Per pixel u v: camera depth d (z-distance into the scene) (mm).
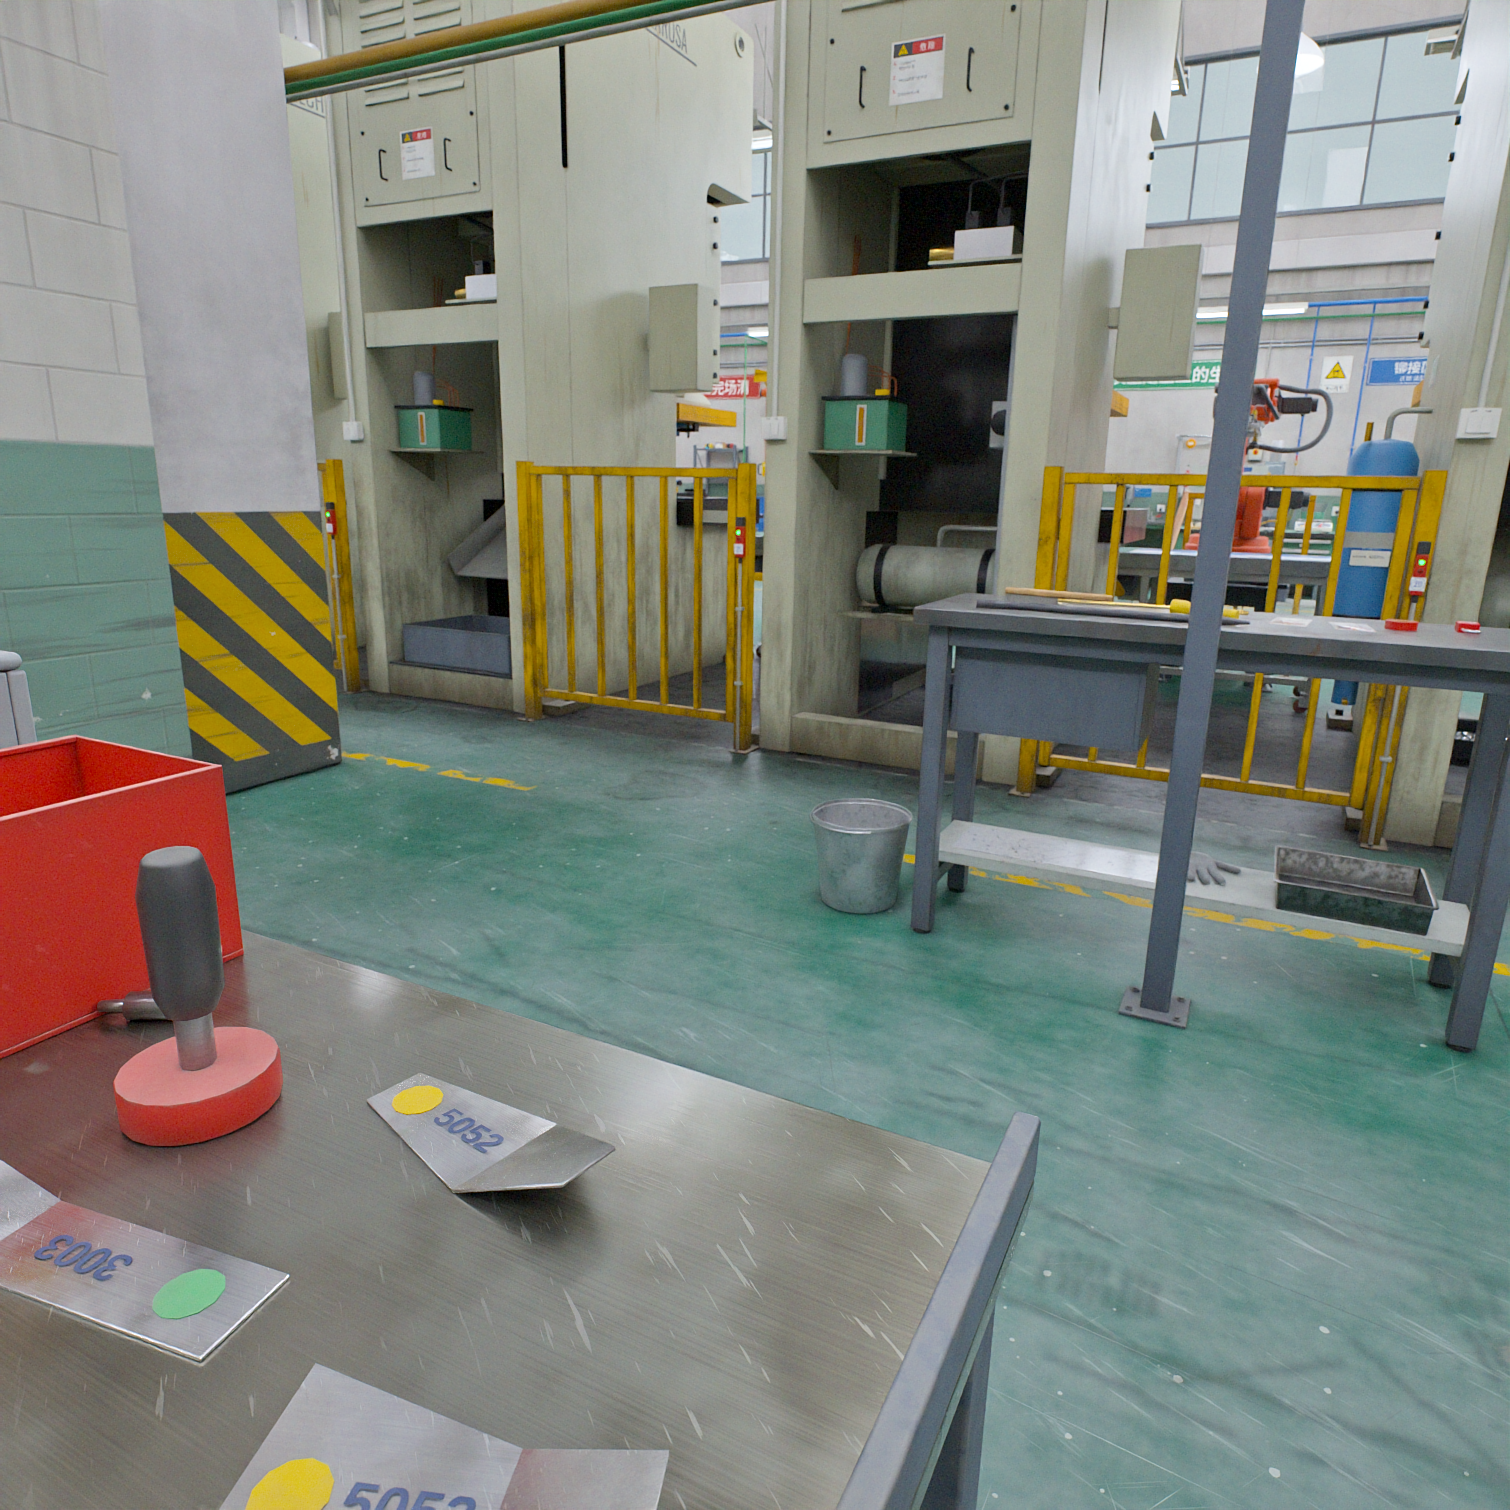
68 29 2729
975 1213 382
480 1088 505
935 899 2639
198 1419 324
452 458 5654
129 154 3057
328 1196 427
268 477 3613
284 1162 447
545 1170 423
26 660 2840
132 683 3115
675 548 5978
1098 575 5082
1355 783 3374
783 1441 321
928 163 4315
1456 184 4065
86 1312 362
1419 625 2278
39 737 2897
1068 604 2554
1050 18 3384
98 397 2919
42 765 657
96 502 2952
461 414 5229
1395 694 3242
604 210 4987
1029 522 3763
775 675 4381
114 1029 551
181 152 3193
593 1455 301
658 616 5909
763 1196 433
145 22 3048
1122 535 4877
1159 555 5608
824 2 3701
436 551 5639
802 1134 475
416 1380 340
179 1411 327
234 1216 414
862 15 3647
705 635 6431
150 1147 455
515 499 4810
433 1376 342
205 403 3370
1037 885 2975
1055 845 2659
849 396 4103
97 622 2998
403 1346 353
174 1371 341
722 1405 333
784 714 4402
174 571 3351
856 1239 409
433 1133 466
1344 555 3944
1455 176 4140
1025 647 2354
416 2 4462
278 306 3560
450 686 5269
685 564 6102
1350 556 3906
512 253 4527
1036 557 3677
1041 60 3422
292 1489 300
